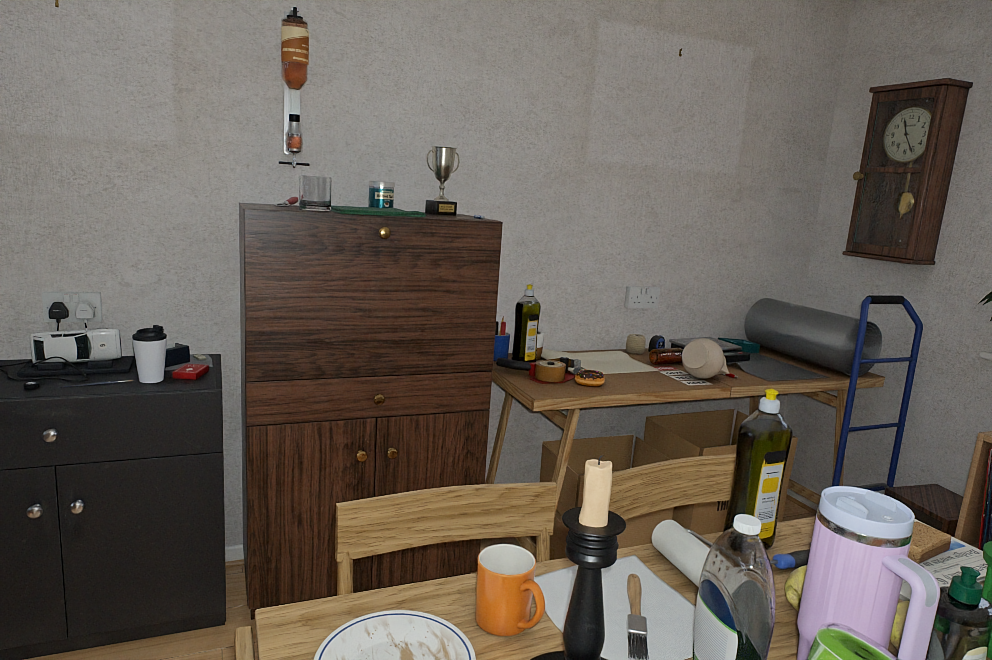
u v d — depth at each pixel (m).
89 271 2.003
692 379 2.354
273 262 1.814
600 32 2.448
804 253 3.052
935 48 2.523
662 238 2.744
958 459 2.471
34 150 1.887
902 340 2.665
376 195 2.138
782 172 2.903
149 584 1.873
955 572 1.147
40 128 1.882
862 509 0.752
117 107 1.939
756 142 2.817
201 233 2.095
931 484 2.392
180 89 1.989
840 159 2.913
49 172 1.912
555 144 2.477
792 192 2.948
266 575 2.000
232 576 2.281
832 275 2.962
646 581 1.071
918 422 2.610
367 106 2.198
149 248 2.049
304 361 1.904
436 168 2.163
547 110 2.436
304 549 2.028
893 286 2.696
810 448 3.088
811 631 0.793
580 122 2.496
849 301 2.885
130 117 1.957
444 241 1.983
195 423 1.825
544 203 2.512
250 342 1.837
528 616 0.931
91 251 1.993
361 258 1.901
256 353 1.850
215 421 1.844
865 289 2.812
